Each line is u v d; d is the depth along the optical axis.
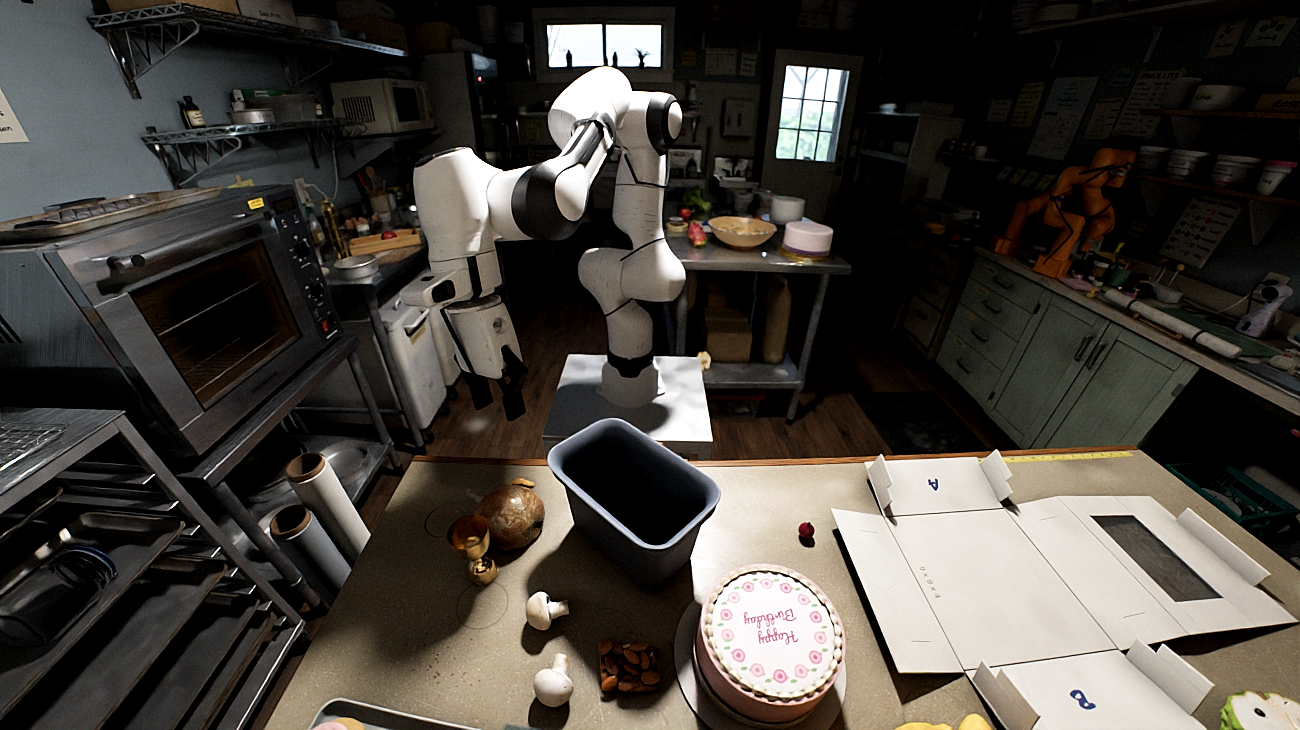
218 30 1.256
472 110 2.706
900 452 1.990
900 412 2.261
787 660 0.385
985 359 2.094
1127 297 1.378
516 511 0.568
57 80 0.948
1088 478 0.667
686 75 3.564
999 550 0.553
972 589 0.506
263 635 1.009
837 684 0.421
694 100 3.506
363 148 2.149
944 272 2.527
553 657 0.454
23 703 0.647
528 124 3.778
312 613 1.284
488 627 0.480
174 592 0.873
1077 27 1.803
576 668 0.444
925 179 3.129
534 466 0.717
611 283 0.941
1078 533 0.551
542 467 0.715
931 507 0.624
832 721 0.390
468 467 0.710
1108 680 0.390
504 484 0.680
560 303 3.459
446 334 2.163
